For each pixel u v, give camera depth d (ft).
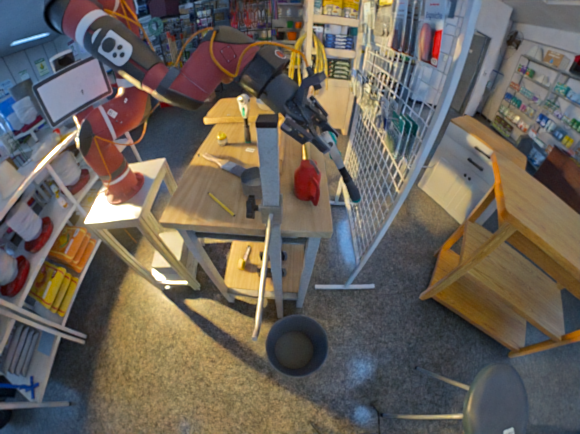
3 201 1.543
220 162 2.282
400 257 4.595
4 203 1.511
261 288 1.005
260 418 2.497
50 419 1.459
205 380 2.886
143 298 3.820
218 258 4.597
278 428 2.381
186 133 8.584
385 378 2.880
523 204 1.697
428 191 6.005
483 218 4.434
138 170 2.781
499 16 5.899
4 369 1.092
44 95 1.044
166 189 6.122
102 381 2.431
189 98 1.131
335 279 4.292
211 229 1.799
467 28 0.757
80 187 3.283
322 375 3.023
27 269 1.902
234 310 3.830
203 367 3.044
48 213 2.860
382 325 3.579
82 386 2.210
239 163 2.343
